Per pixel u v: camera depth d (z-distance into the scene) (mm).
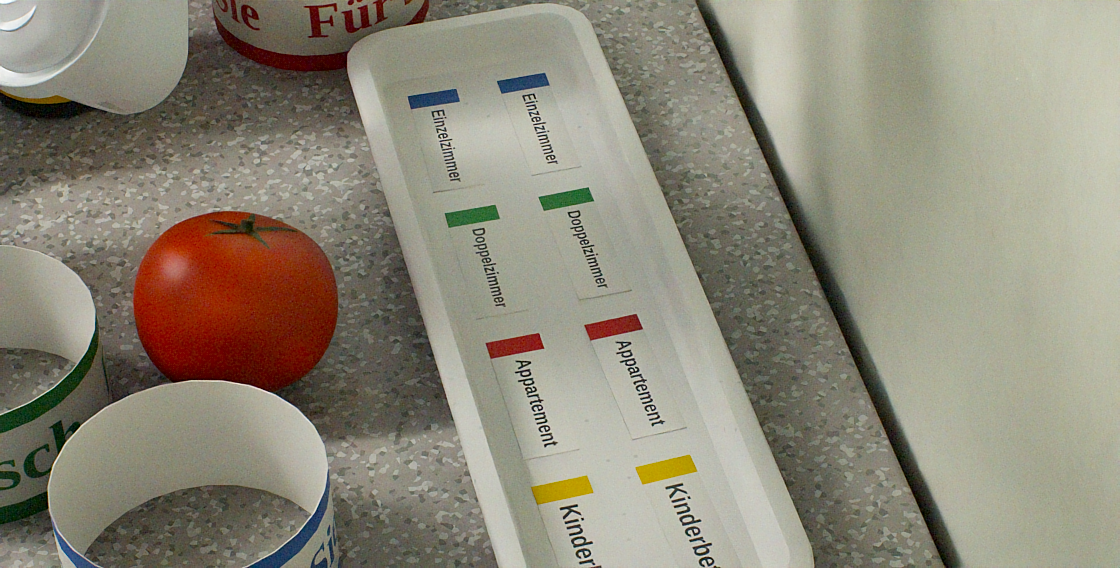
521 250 952
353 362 920
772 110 1003
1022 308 753
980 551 834
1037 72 708
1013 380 773
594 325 923
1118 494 702
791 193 996
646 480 870
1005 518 803
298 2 1015
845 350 917
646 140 1000
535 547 851
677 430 886
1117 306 679
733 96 1017
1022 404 768
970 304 801
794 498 868
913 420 884
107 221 977
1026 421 767
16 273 908
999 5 728
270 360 879
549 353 914
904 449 902
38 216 980
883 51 845
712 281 943
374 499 874
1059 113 696
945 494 862
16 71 854
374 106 987
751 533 852
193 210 980
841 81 900
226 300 868
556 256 949
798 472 876
